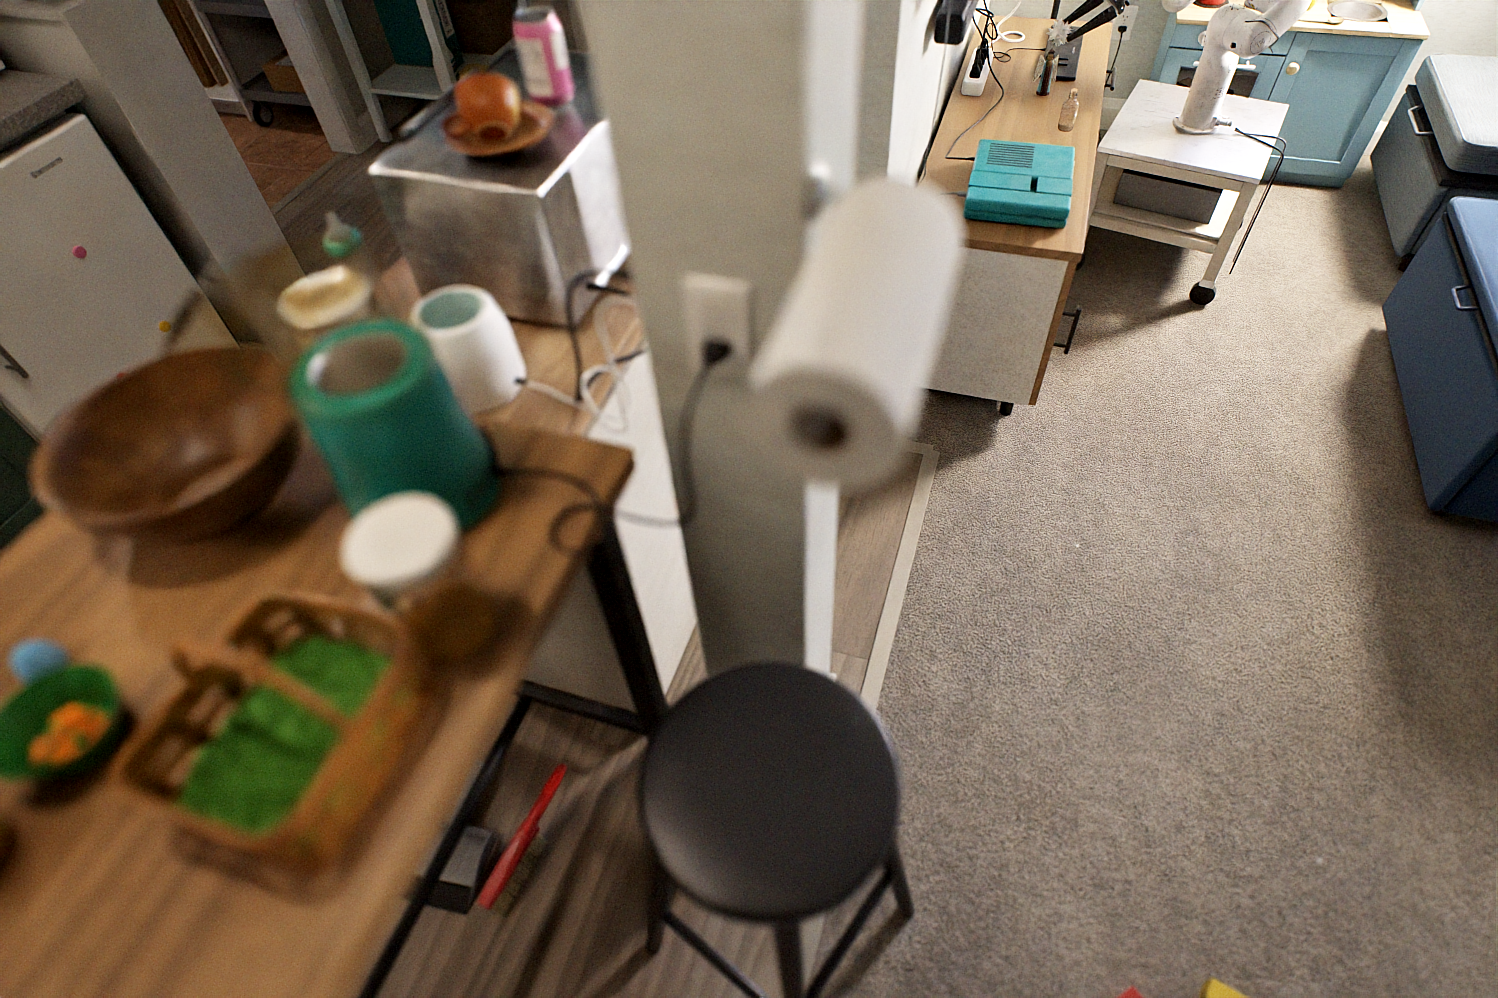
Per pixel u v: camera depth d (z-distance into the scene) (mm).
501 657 804
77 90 1859
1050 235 1890
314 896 672
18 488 1960
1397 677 1751
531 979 1476
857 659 1846
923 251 598
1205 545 1991
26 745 753
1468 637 1801
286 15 3080
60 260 1900
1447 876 1503
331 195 3268
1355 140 2772
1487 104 2389
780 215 718
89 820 722
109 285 2016
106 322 2028
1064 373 2398
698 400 927
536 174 1103
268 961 643
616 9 630
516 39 1146
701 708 1032
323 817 660
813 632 1313
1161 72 2804
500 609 839
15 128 1761
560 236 1144
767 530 1071
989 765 1678
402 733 743
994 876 1544
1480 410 1833
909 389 537
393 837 699
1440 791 1599
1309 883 1508
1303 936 1455
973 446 2235
